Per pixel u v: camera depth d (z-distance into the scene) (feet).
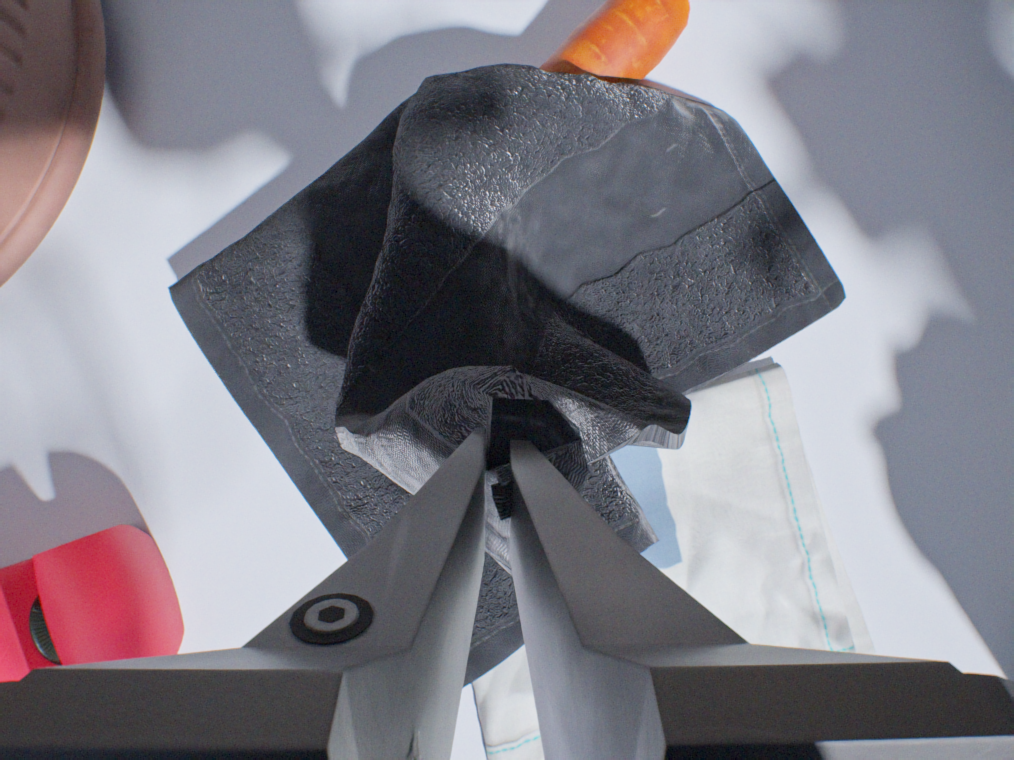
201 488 0.808
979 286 0.869
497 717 0.776
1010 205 0.880
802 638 0.806
